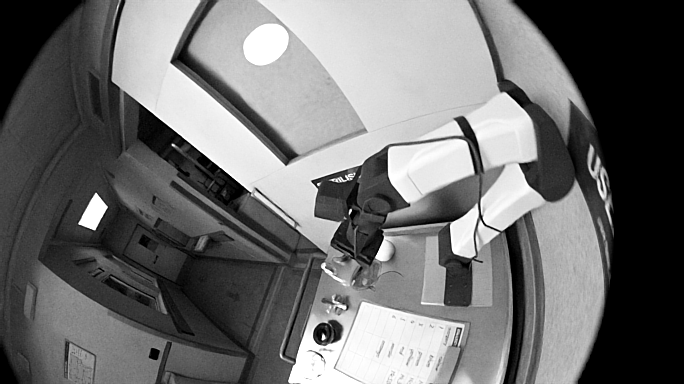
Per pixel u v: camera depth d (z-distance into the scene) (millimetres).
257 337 1996
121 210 3588
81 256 1398
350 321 506
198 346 1434
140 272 3653
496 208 162
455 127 131
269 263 2500
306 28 230
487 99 191
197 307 3335
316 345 530
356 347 446
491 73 137
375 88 312
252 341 2013
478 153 119
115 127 683
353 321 497
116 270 2165
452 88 225
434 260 415
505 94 72
